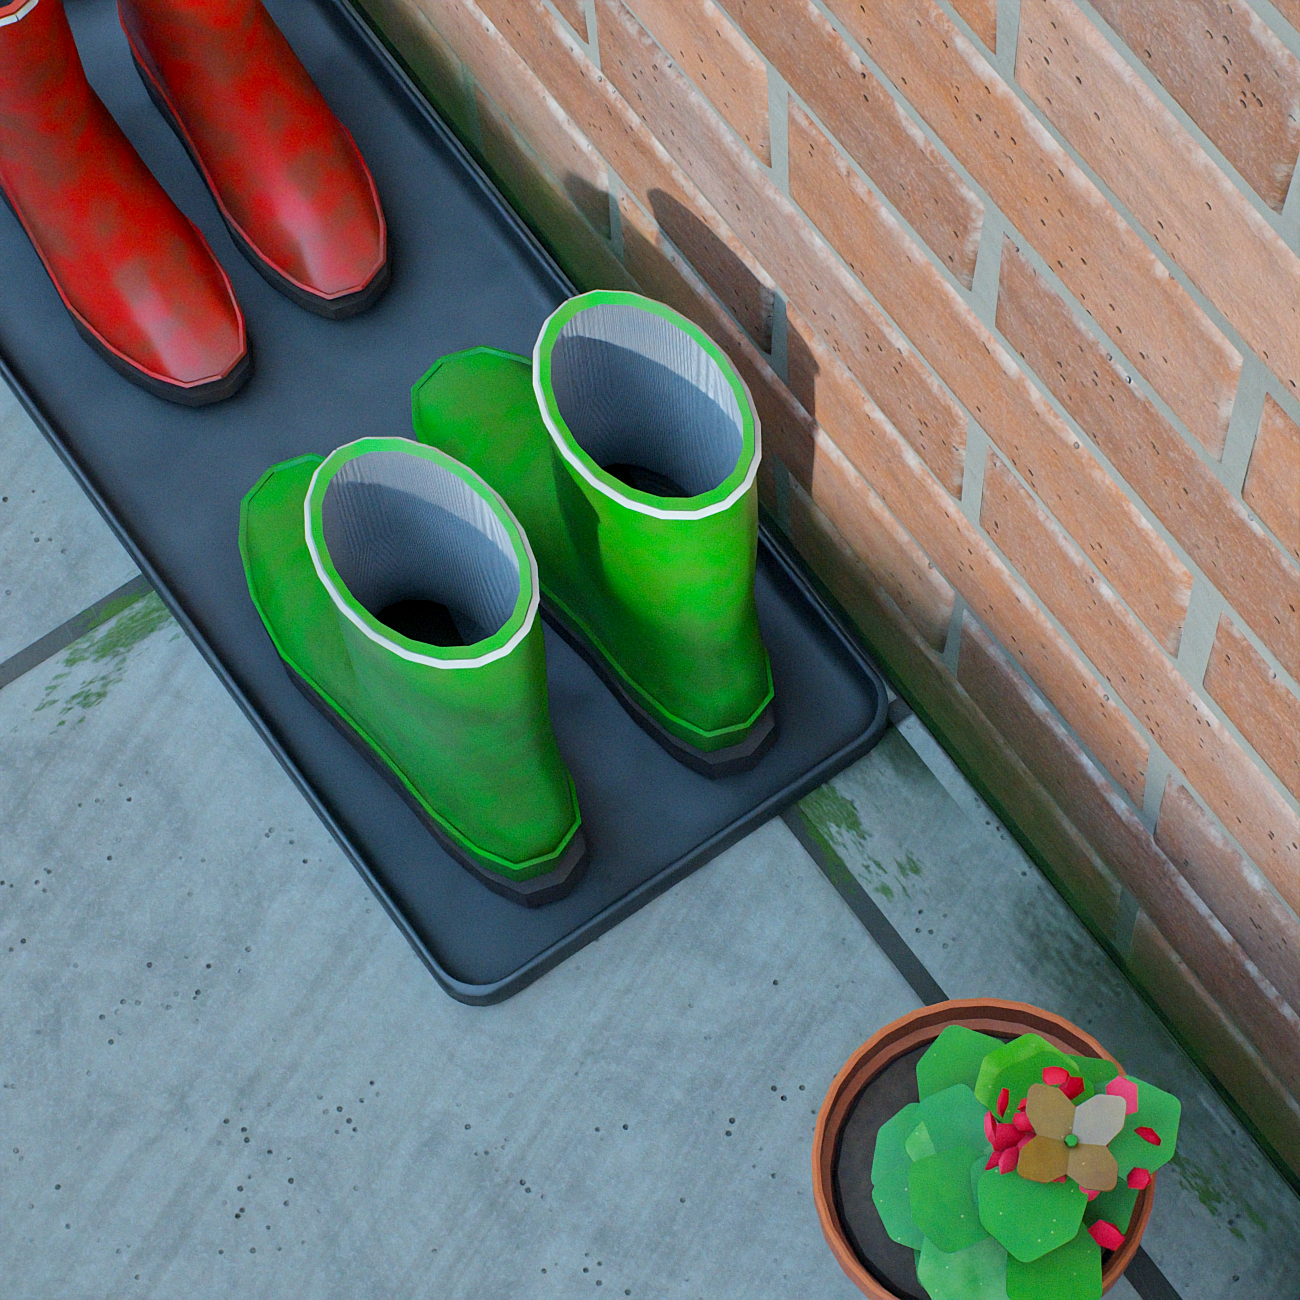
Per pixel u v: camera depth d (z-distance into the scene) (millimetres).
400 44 1658
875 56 1135
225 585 1581
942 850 1530
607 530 1361
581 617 1514
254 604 1577
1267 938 1312
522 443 1520
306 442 1604
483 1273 1474
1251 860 1288
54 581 1592
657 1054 1504
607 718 1552
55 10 1488
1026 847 1554
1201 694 1230
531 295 1625
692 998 1512
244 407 1611
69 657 1577
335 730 1555
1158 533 1174
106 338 1592
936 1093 1324
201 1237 1484
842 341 1338
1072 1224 1268
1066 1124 1228
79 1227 1487
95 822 1550
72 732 1565
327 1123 1499
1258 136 931
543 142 1541
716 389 1362
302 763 1549
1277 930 1297
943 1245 1278
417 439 1583
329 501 1339
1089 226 1065
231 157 1591
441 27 1574
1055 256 1103
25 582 1592
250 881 1538
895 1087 1402
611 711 1553
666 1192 1483
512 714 1353
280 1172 1492
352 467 1340
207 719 1565
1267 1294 1459
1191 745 1263
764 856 1533
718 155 1336
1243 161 947
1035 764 1440
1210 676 1206
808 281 1332
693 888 1529
